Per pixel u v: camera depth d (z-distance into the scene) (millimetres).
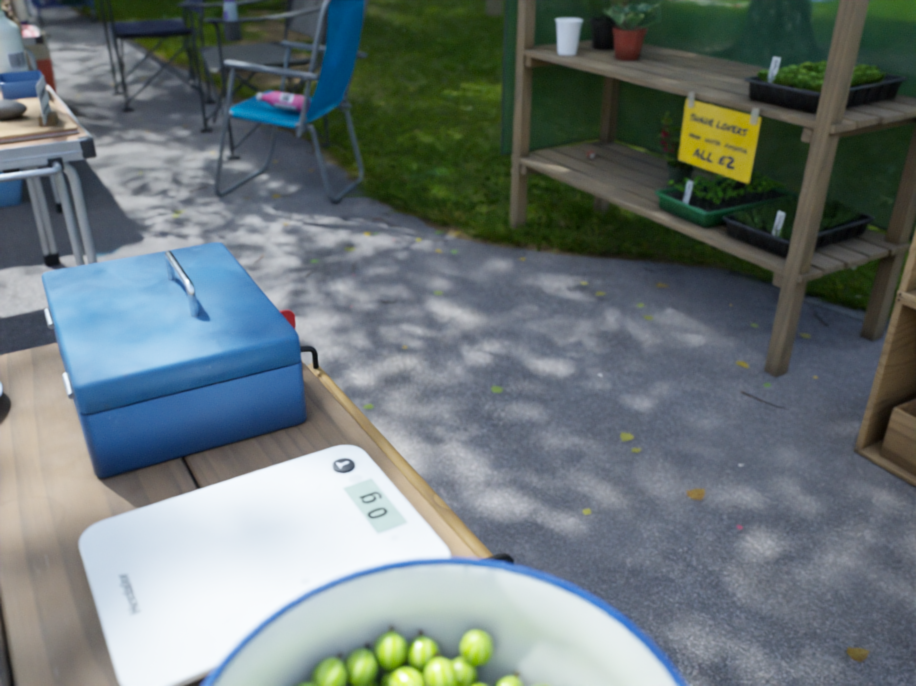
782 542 1704
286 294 2753
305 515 612
